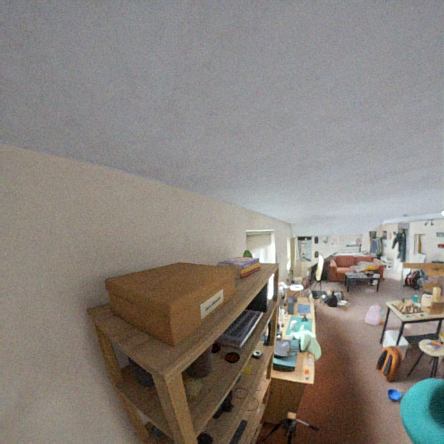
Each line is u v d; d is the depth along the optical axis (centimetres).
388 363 99.2
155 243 55.8
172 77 15.5
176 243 65.5
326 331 236.6
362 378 113.0
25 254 19.8
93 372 27.3
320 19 7.1
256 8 7.2
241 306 40.7
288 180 61.3
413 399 48.5
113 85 14.4
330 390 113.5
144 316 26.2
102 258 37.8
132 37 8.8
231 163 45.7
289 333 153.7
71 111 16.1
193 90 18.3
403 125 17.9
